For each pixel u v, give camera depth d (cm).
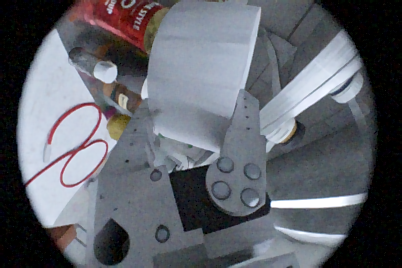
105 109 41.4
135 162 7.0
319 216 51.5
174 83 7.9
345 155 30.0
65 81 25.5
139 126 8.6
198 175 6.3
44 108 24.1
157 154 110.5
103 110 40.9
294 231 56.6
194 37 7.3
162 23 7.9
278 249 189.3
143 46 23.5
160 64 7.9
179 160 139.2
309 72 12.6
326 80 12.4
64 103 27.9
